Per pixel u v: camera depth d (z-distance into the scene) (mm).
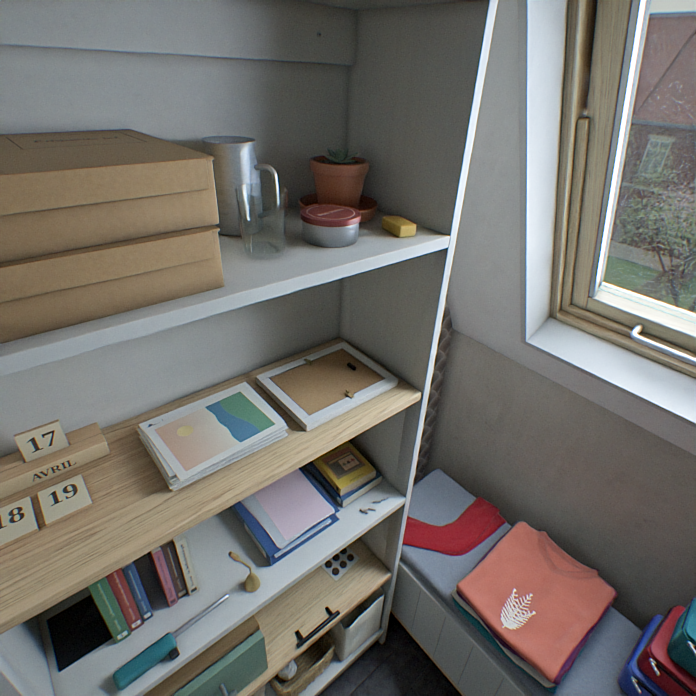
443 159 709
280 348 998
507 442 1483
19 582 557
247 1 634
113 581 735
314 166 748
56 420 692
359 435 1191
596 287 1131
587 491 1303
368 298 973
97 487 686
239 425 779
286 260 619
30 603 537
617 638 1147
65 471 707
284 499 1043
